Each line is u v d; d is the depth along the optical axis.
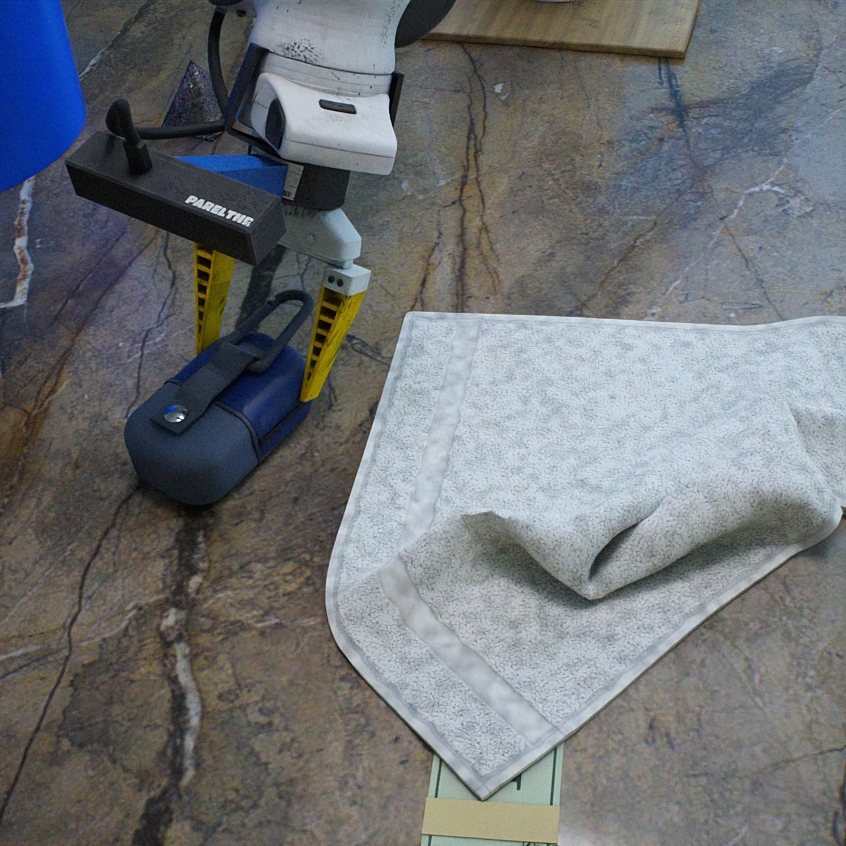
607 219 0.963
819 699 0.661
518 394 0.836
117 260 0.986
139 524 0.793
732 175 0.988
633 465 0.782
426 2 0.824
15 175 1.071
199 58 1.198
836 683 0.667
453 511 0.771
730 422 0.769
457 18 1.186
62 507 0.809
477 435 0.814
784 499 0.705
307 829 0.638
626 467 0.782
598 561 0.723
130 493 0.812
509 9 1.189
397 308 0.913
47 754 0.682
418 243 0.964
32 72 1.036
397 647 0.706
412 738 0.669
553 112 1.073
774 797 0.625
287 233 0.780
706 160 1.005
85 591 0.759
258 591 0.748
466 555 0.727
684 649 0.691
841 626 0.691
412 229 0.977
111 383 0.887
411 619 0.716
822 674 0.671
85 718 0.696
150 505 0.803
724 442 0.754
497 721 0.666
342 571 0.747
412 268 0.944
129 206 0.682
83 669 0.720
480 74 1.127
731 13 1.166
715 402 0.808
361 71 0.727
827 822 0.613
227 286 0.839
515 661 0.693
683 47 1.113
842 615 0.696
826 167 0.985
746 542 0.731
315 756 0.667
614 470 0.782
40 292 0.968
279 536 0.775
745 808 0.623
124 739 0.685
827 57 1.098
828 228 0.932
